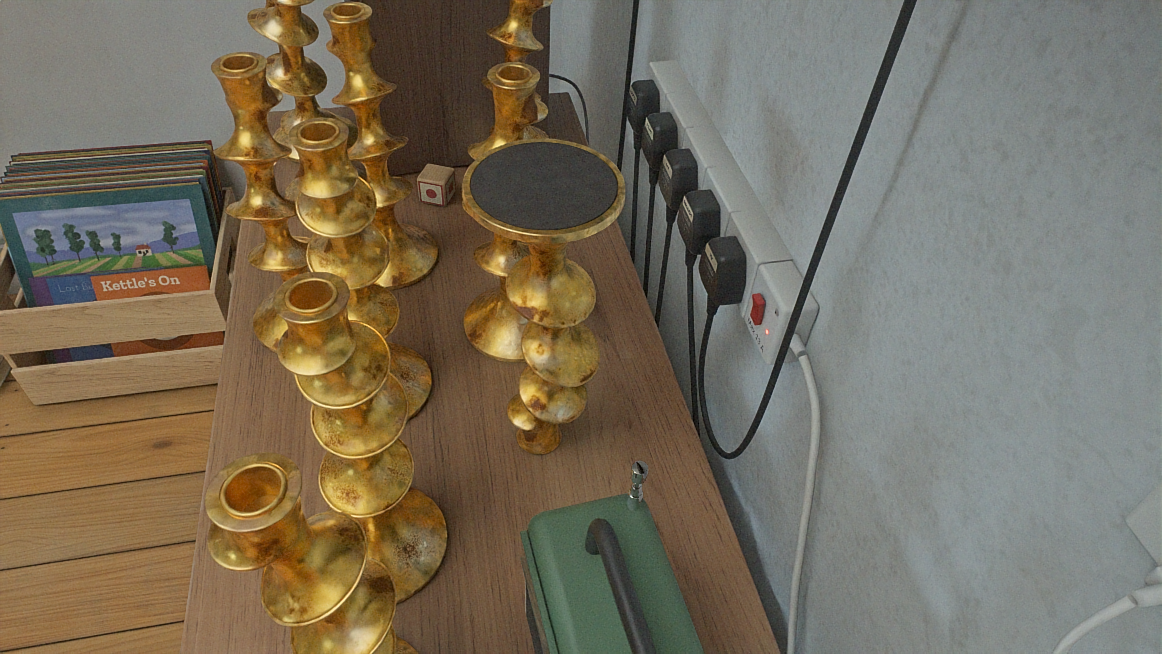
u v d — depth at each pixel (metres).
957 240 0.424
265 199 0.649
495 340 0.755
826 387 0.589
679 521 0.645
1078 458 0.359
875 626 0.558
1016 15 0.365
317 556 0.374
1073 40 0.335
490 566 0.611
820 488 0.618
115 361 1.340
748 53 0.656
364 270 0.625
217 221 1.411
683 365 0.934
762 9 0.622
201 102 1.392
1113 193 0.325
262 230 0.876
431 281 0.831
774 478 0.705
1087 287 0.343
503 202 0.487
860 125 0.419
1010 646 0.419
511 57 0.789
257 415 0.701
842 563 0.596
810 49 0.555
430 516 0.622
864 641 0.576
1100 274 0.335
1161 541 0.311
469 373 0.745
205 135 1.437
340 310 0.419
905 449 0.495
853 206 0.523
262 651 0.559
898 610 0.525
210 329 1.332
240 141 0.614
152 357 1.350
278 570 0.370
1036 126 0.361
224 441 0.680
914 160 0.452
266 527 0.330
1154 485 0.321
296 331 0.424
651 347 0.778
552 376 0.587
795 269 0.608
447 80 0.887
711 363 0.836
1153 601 0.265
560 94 1.106
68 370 1.333
